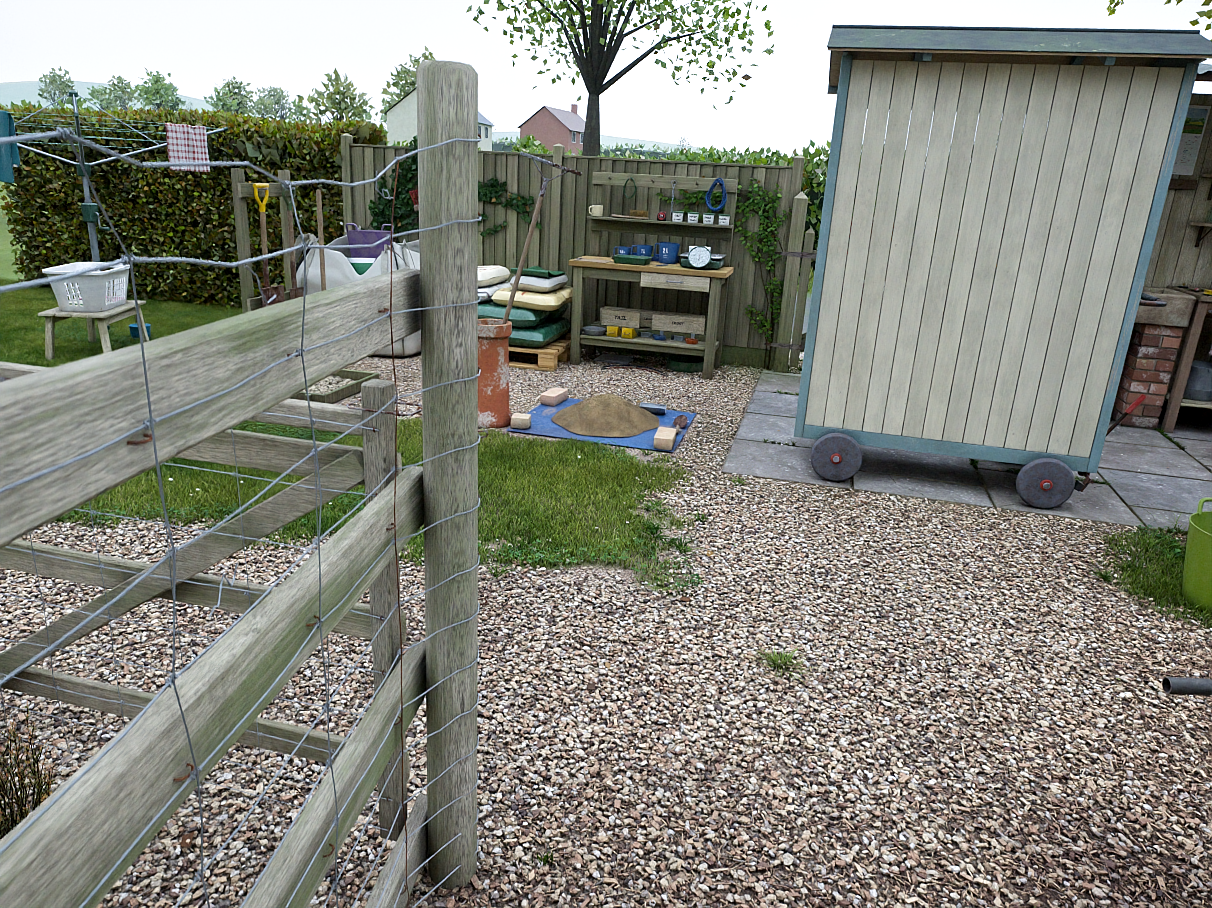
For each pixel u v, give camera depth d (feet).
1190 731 7.817
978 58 13.290
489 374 15.455
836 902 5.766
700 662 8.484
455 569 4.981
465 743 5.396
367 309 3.930
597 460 14.244
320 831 3.877
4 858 2.049
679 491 13.057
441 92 4.163
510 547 10.630
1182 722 7.977
